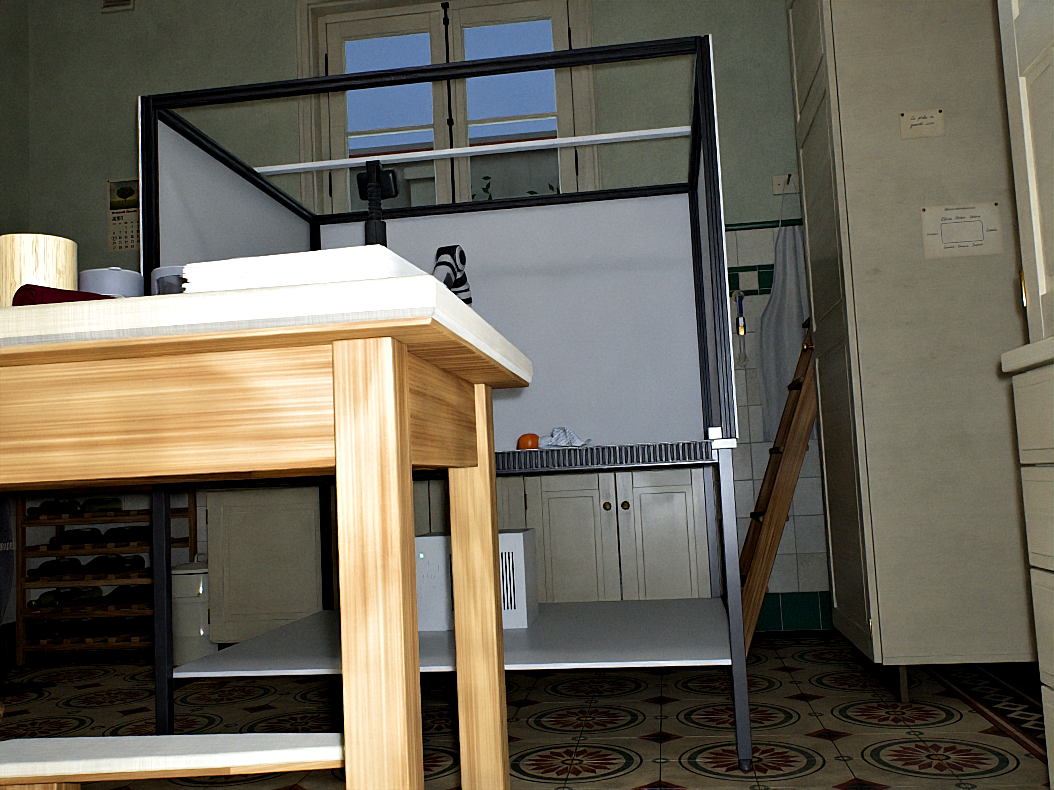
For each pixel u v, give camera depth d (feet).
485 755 4.500
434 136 14.349
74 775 3.792
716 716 8.511
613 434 11.094
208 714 9.567
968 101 8.999
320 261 3.081
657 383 11.072
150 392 3.230
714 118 7.324
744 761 6.953
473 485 4.609
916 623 8.690
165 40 14.677
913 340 8.890
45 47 14.929
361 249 3.050
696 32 13.630
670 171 13.519
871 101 9.114
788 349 12.962
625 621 9.224
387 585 2.991
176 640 12.461
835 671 10.124
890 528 8.784
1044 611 4.624
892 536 8.776
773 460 12.440
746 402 13.107
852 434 9.156
